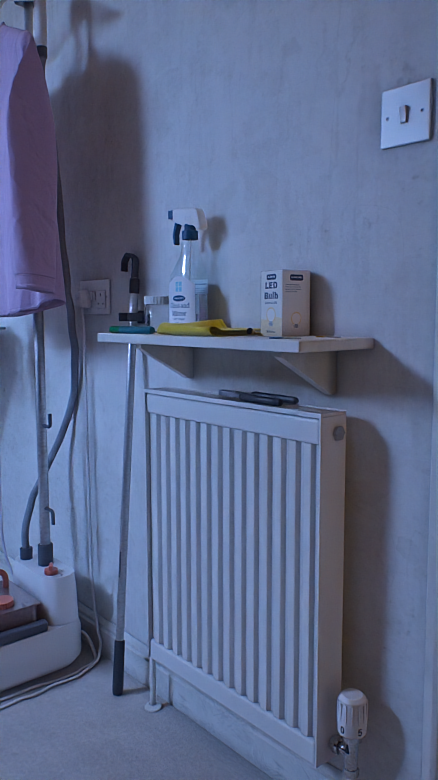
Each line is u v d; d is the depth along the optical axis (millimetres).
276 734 1180
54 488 1965
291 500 1112
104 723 1487
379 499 1087
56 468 1946
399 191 1017
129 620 1701
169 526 1391
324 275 1139
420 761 1063
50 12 1779
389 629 1090
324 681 1105
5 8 1979
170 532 1392
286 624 1153
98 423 1746
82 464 1827
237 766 1345
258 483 1179
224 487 1240
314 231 1149
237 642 1244
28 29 1625
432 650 1010
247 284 1284
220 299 1346
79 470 1842
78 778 1311
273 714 1184
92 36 1633
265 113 1215
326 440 1059
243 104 1256
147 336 1238
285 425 1108
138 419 1602
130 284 1533
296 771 1258
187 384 1448
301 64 1144
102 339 1359
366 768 1148
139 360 1581
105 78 1603
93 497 1794
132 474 1640
